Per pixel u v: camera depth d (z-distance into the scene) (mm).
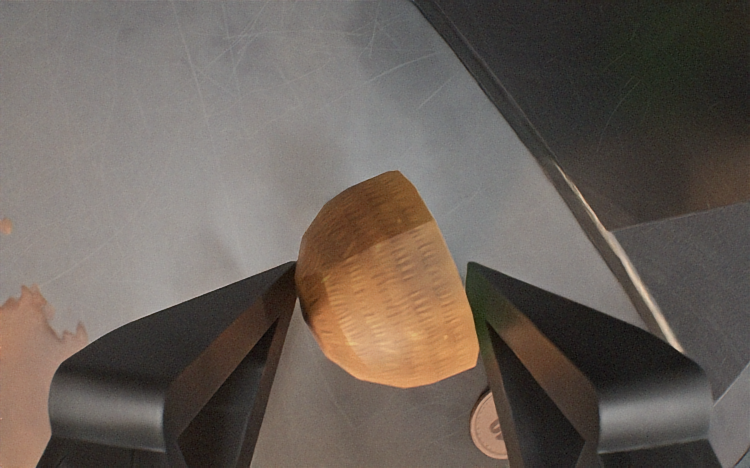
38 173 159
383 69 177
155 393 70
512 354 120
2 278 153
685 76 98
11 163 158
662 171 124
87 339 155
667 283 167
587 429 72
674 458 66
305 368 162
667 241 169
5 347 150
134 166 163
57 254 157
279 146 170
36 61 163
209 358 86
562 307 103
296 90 172
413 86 177
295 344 163
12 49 162
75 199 159
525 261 175
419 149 175
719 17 82
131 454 68
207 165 166
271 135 170
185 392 77
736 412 178
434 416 165
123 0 169
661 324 167
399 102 176
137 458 68
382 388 164
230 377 116
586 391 73
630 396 69
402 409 164
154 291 159
